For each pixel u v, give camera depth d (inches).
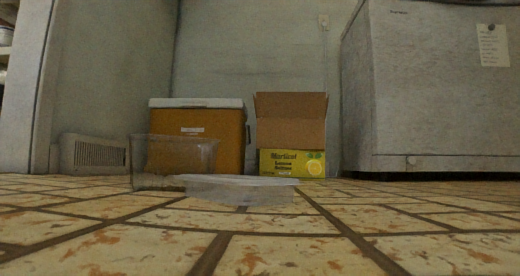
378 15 44.17
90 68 37.14
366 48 46.67
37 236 6.42
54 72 29.12
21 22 28.24
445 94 41.77
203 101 51.08
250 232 9.04
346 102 60.65
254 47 70.79
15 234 6.34
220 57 71.25
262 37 70.92
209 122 50.74
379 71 43.15
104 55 40.50
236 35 71.56
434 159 40.86
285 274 5.37
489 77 41.35
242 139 52.39
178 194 19.36
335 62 68.65
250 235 8.63
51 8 28.21
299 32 70.26
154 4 57.71
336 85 68.01
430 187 28.88
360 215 12.31
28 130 26.55
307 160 46.20
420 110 41.90
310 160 46.17
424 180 46.09
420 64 42.67
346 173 65.55
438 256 5.96
